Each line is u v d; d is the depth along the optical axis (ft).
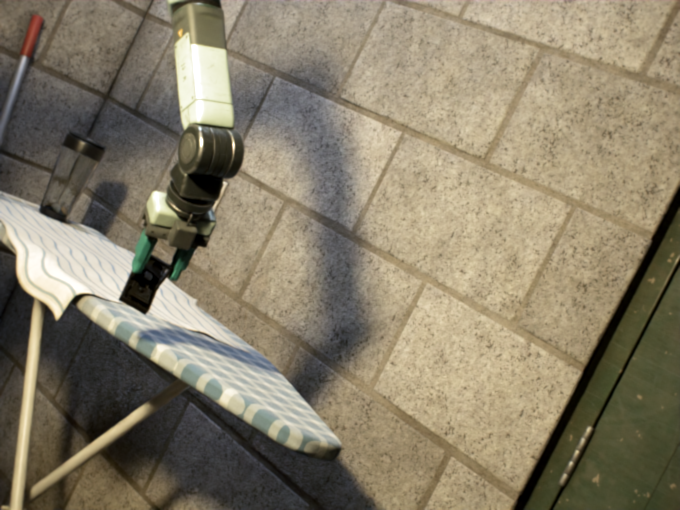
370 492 7.200
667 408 6.155
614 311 6.429
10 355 10.370
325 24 8.748
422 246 7.483
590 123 6.879
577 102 6.985
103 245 8.705
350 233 7.957
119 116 10.267
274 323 8.210
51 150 10.371
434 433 7.007
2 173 10.191
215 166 5.845
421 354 7.237
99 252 8.343
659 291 6.371
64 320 9.952
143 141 9.912
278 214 8.505
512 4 7.546
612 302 6.438
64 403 9.609
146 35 10.340
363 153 8.087
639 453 6.190
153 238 6.118
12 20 9.803
